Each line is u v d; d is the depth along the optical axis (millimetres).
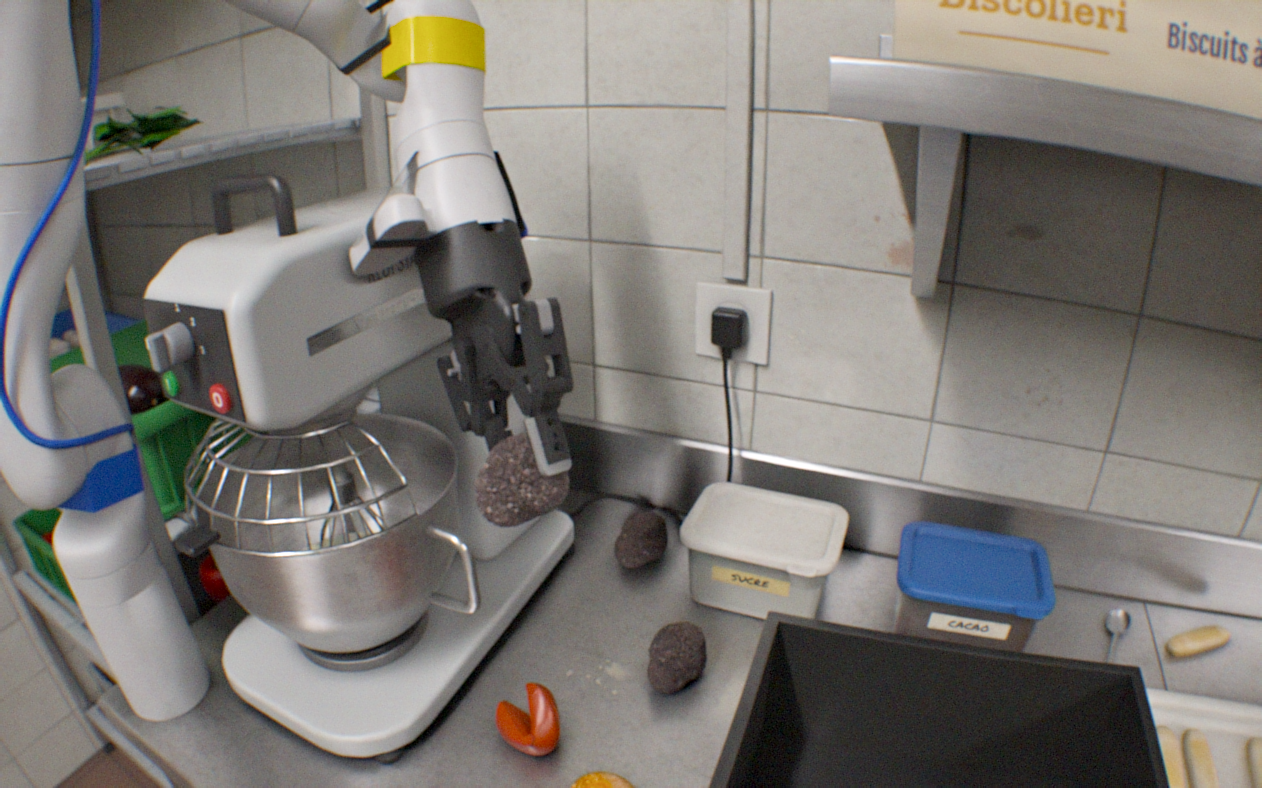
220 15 910
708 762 547
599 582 770
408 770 531
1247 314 541
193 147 627
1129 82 295
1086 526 682
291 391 450
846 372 752
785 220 716
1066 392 656
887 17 593
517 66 763
